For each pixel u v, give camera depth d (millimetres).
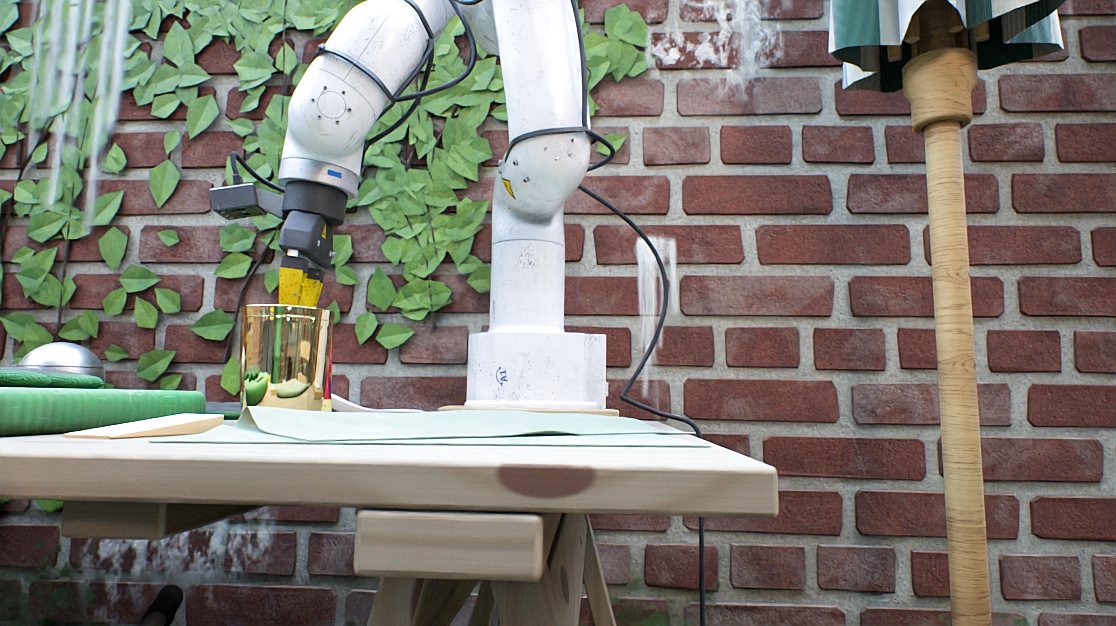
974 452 704
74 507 319
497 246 733
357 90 649
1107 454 922
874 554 920
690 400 962
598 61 1030
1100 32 995
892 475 933
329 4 1070
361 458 295
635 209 1002
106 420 457
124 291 1030
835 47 765
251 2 1078
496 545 285
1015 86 992
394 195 1021
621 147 1018
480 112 1032
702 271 988
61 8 1099
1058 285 951
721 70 1027
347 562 960
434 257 1006
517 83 641
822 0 1029
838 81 1010
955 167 744
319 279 733
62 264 1050
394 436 413
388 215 1019
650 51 1034
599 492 285
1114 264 952
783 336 966
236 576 971
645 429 570
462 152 1024
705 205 997
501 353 684
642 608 928
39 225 1051
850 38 756
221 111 1068
